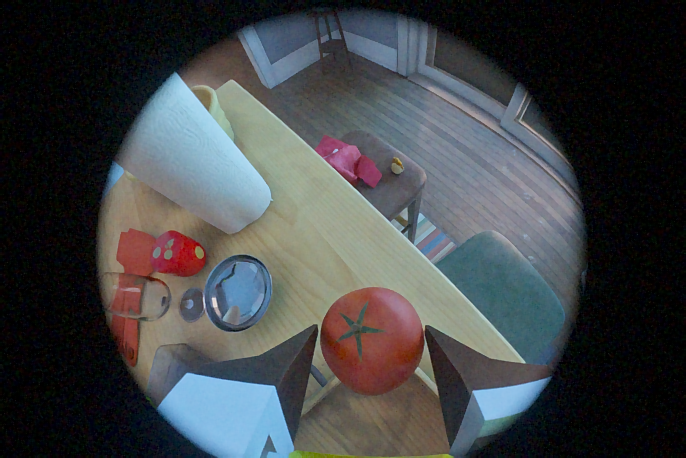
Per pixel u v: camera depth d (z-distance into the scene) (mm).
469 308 254
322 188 343
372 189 633
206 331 302
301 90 1795
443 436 210
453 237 1180
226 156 247
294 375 87
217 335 298
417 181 624
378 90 1636
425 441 212
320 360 266
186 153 200
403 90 1594
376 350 106
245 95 465
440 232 1196
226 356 286
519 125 1213
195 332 305
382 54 1641
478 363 76
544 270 1036
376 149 678
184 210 384
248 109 444
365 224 312
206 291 270
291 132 395
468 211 1210
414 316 118
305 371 102
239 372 77
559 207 1116
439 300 264
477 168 1283
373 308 117
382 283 282
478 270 515
